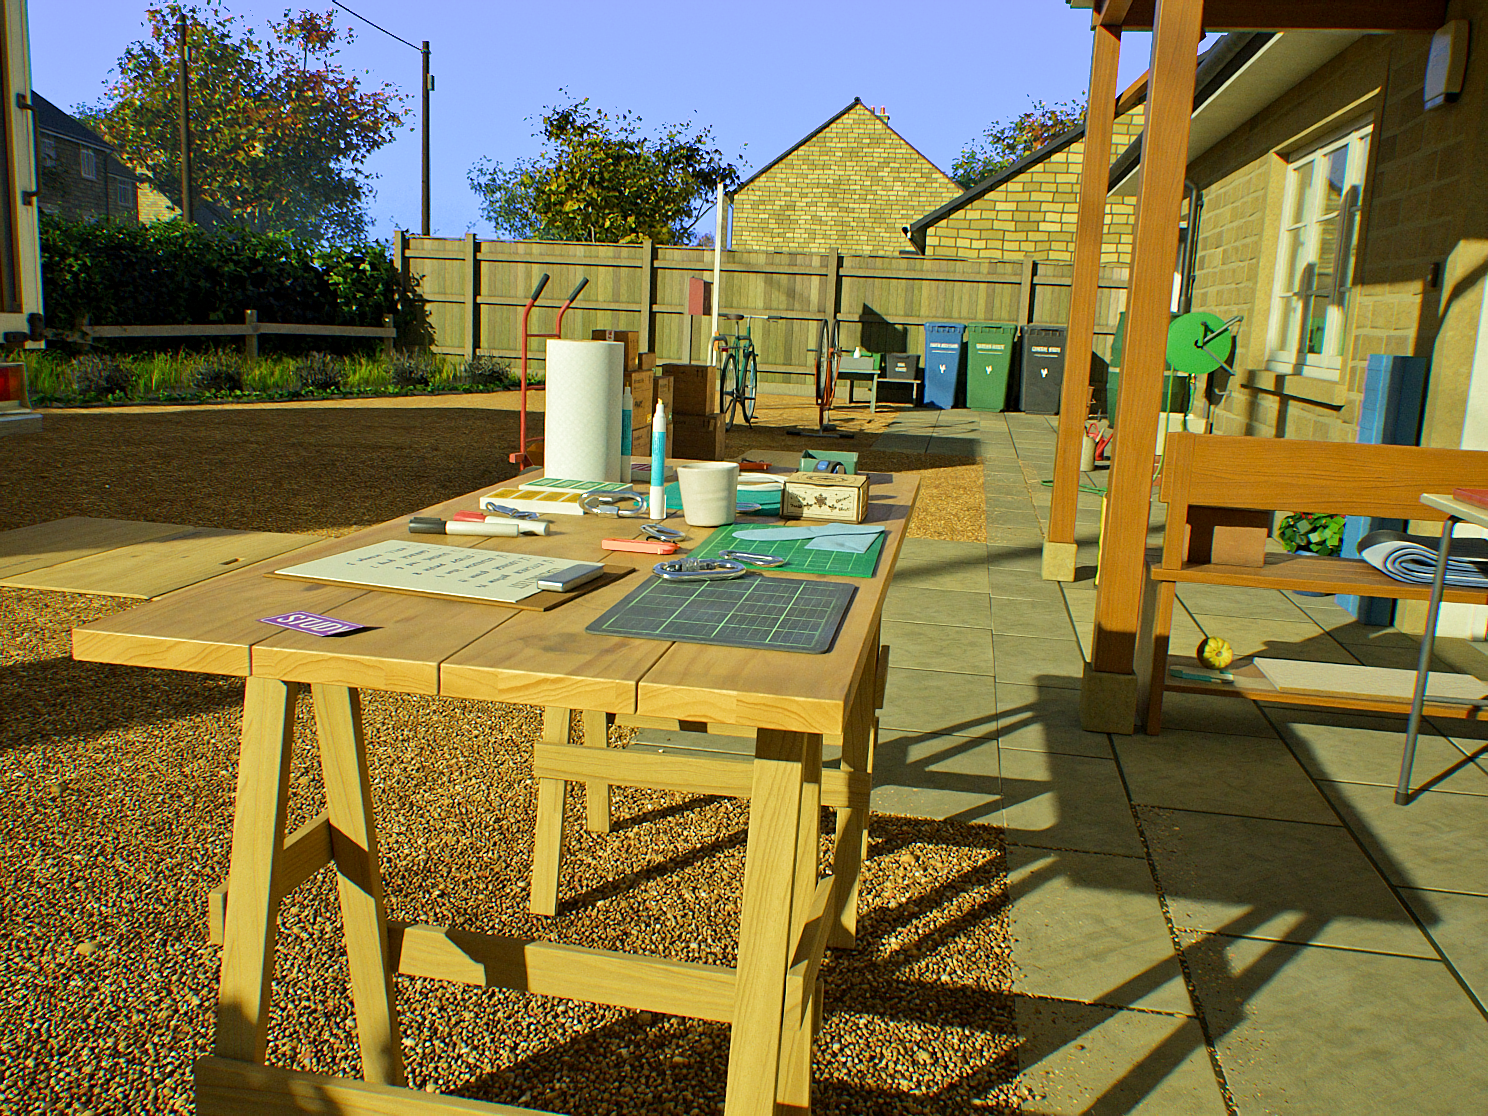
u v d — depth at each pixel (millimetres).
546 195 19275
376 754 2984
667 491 2034
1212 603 5092
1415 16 4805
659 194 18982
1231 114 8099
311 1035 1850
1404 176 5129
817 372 10644
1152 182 3143
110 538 5262
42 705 3221
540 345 17052
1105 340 15848
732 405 11492
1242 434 7737
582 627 1175
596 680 1018
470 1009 1940
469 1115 1209
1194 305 9794
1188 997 2066
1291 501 3212
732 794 2180
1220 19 4917
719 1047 1877
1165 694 3785
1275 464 3202
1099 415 9799
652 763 2190
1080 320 5190
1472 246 4454
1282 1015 2027
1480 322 4494
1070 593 5156
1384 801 2993
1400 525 4744
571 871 2419
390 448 8905
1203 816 2847
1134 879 2500
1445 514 3157
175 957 2047
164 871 2339
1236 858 2626
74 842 2448
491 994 1990
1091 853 2618
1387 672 3536
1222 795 2977
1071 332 5204
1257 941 2272
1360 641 4565
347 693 1403
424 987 1996
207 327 14746
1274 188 7530
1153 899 2416
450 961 1544
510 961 1528
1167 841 2697
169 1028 1858
